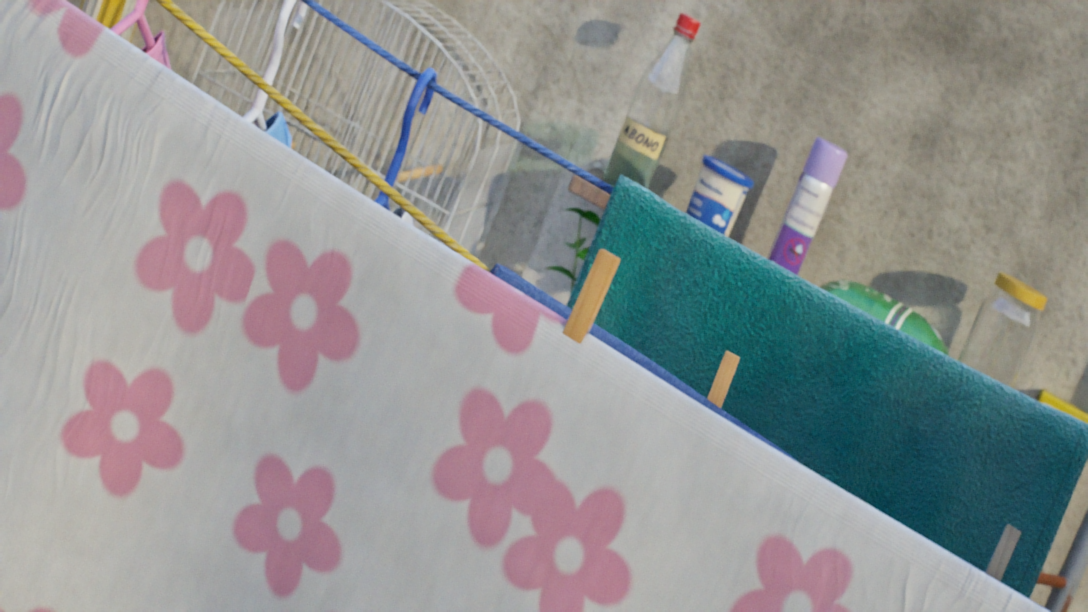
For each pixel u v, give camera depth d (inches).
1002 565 55.93
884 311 120.13
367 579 41.97
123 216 42.24
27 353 42.57
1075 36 123.04
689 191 127.81
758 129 126.77
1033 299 119.87
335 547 42.18
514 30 129.00
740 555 40.57
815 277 126.83
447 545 41.50
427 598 41.65
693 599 40.80
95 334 42.56
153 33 133.19
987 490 70.95
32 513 42.98
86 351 42.59
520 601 41.16
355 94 131.12
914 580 40.06
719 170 121.89
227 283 42.34
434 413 41.43
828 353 71.39
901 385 70.98
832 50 125.63
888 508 71.61
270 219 41.93
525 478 41.07
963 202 124.92
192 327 42.61
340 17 130.92
